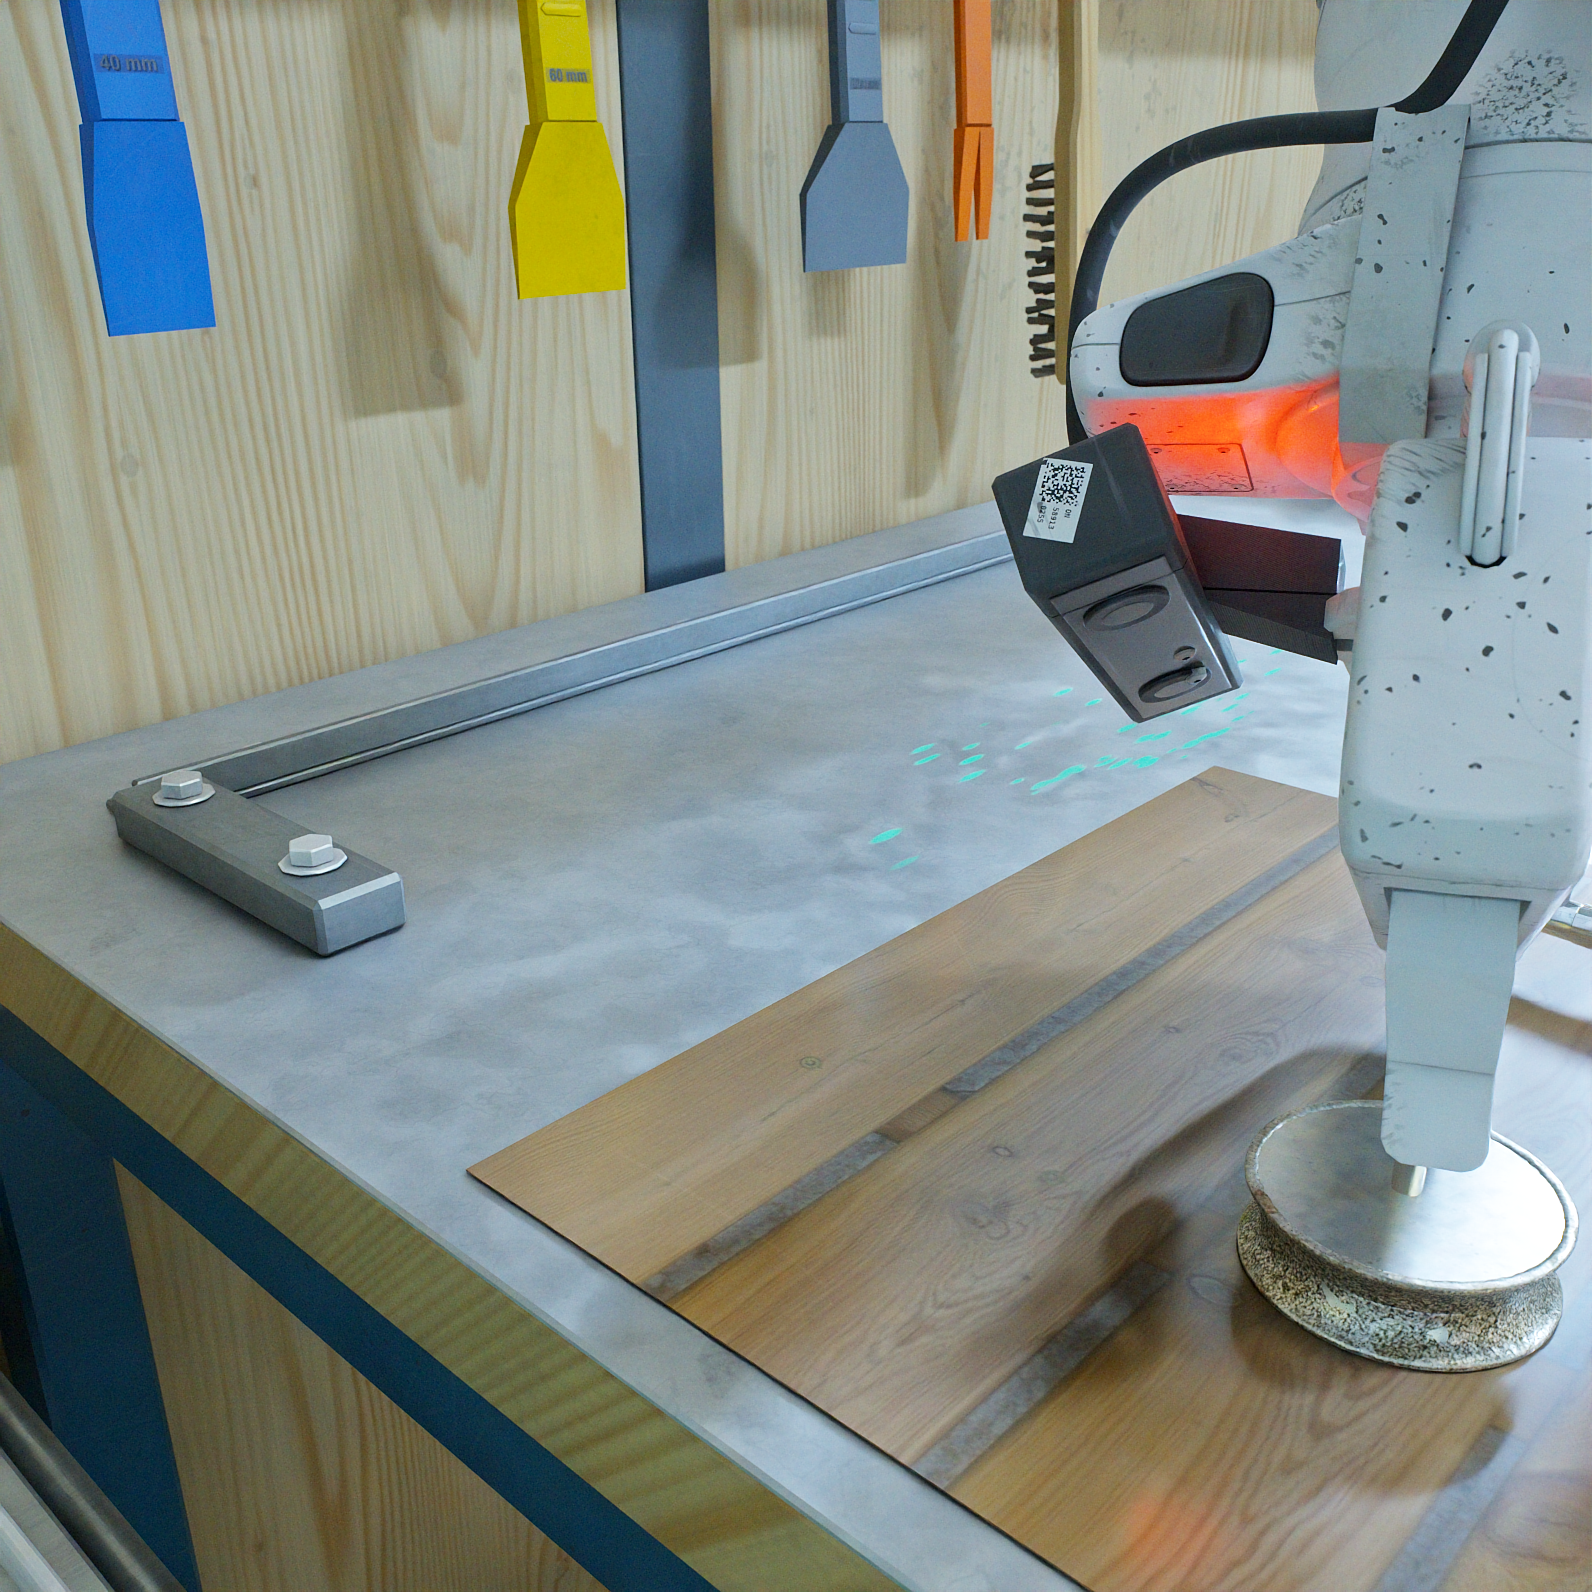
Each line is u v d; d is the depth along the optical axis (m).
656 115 0.773
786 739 0.618
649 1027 0.416
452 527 0.747
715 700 0.663
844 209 0.803
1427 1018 0.280
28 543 0.607
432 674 0.703
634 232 0.781
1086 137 0.915
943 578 0.839
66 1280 0.631
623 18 0.745
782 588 0.832
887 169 0.816
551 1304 0.316
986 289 0.997
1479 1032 0.277
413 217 0.692
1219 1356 0.298
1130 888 0.486
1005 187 0.985
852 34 0.774
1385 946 0.394
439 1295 0.345
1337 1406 0.286
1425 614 0.240
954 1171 0.353
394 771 0.592
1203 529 0.342
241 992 0.436
